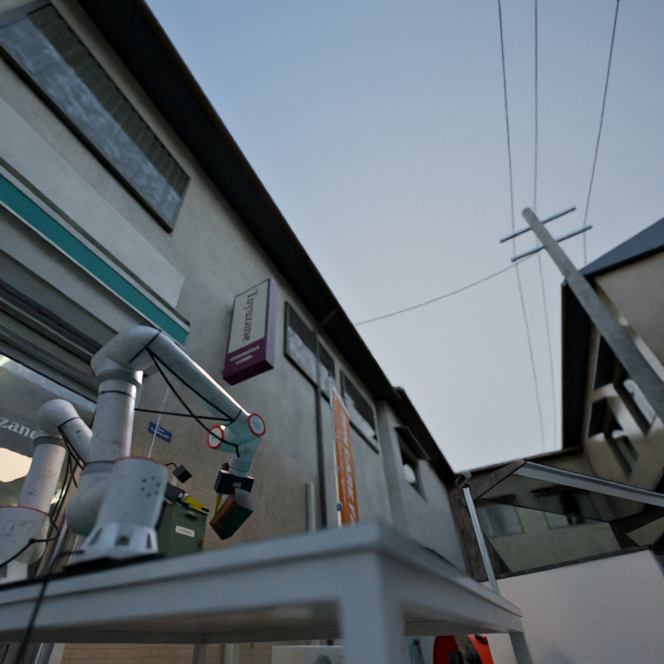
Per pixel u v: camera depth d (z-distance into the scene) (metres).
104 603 0.573
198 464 2.872
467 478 1.366
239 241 4.792
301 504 4.091
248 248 4.973
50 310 2.061
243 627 1.508
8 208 1.795
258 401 3.964
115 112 3.275
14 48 2.495
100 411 0.920
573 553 10.620
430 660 5.726
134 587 0.552
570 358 8.226
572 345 7.873
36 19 2.750
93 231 2.593
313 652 2.768
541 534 11.238
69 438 1.195
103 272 2.195
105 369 0.961
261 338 3.357
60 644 1.644
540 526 11.351
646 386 5.002
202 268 3.803
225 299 4.018
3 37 2.437
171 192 3.668
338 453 2.459
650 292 5.811
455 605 0.579
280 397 4.445
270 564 0.439
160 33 3.430
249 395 3.842
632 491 1.787
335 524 4.695
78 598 0.616
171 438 2.710
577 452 11.460
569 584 1.241
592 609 1.165
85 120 2.899
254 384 4.001
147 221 3.249
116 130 3.210
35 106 2.557
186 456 2.787
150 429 2.560
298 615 1.068
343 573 0.385
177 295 3.206
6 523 0.977
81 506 0.796
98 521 0.705
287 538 0.432
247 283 4.616
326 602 0.400
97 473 0.832
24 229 1.881
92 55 3.207
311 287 5.965
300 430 4.647
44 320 2.056
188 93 3.866
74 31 3.094
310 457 4.659
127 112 3.423
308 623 1.366
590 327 7.382
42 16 2.815
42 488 1.187
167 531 2.301
